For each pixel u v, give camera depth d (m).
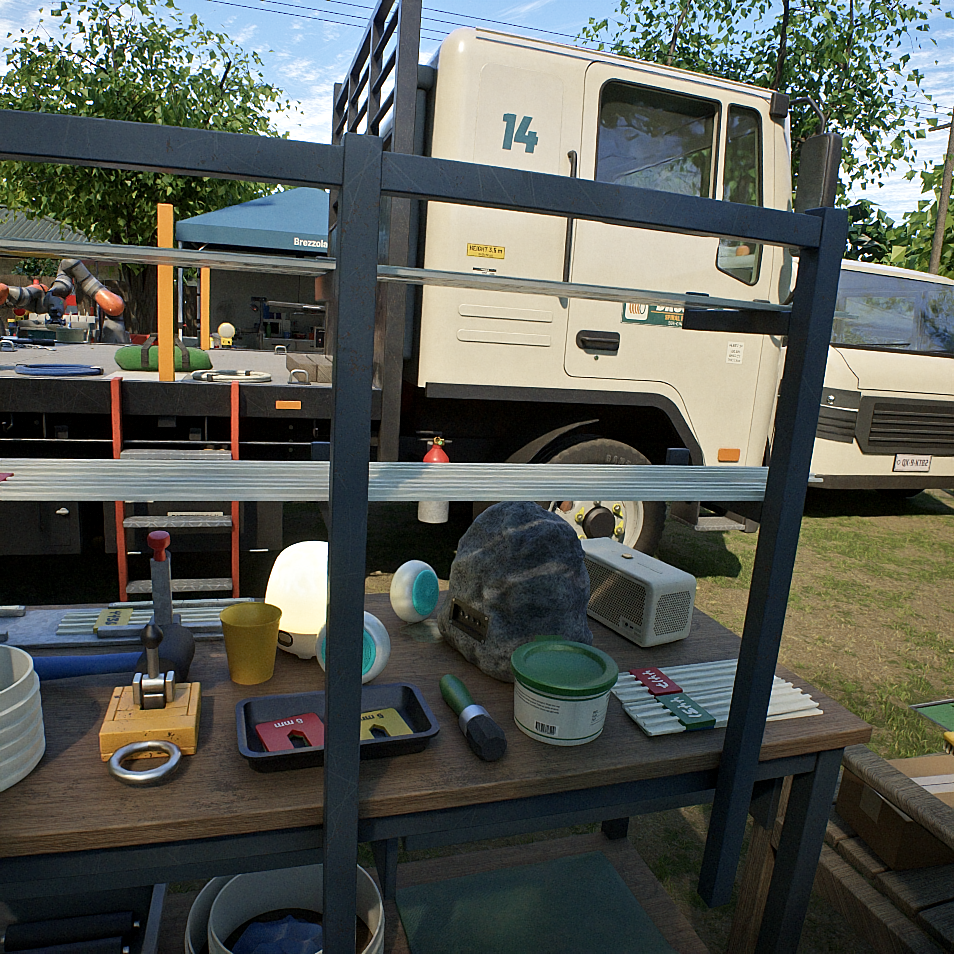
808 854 0.939
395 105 2.581
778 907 0.967
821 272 0.694
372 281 0.571
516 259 2.942
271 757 0.716
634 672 1.002
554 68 2.853
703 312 0.872
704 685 0.989
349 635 0.632
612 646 1.100
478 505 3.534
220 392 2.613
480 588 0.989
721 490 0.776
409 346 3.072
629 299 0.791
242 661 0.897
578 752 0.814
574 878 1.322
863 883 1.158
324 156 0.541
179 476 0.685
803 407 0.723
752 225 0.662
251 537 2.839
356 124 3.832
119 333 5.712
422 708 0.829
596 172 2.969
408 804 0.723
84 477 0.635
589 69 2.899
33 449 2.826
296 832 0.709
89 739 0.763
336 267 0.580
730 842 0.832
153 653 0.776
